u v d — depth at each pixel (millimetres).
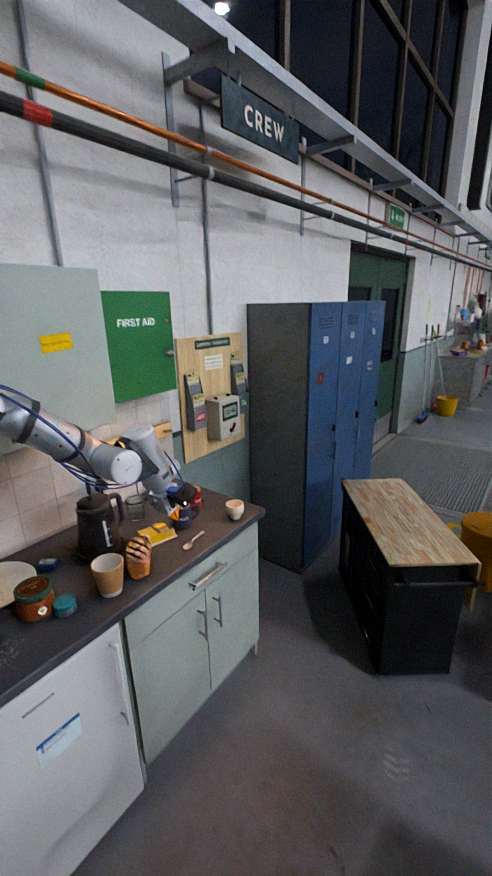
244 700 1905
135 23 1561
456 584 1672
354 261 3745
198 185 1960
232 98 1668
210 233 2082
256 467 2733
